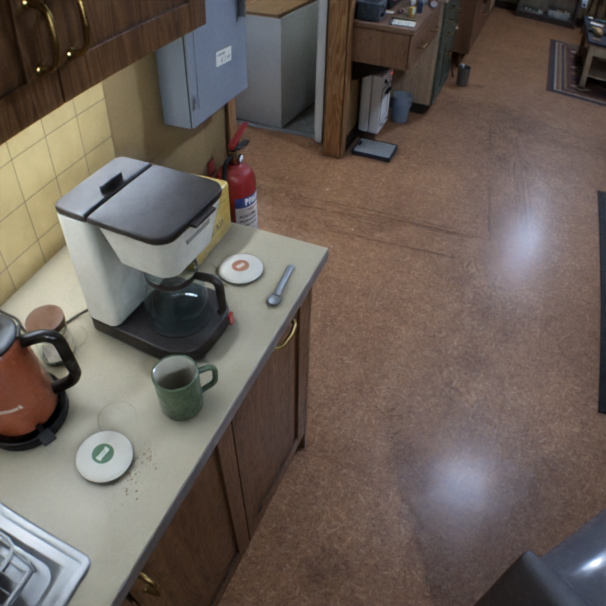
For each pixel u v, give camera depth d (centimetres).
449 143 363.0
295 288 122.6
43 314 100.7
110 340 110.0
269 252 131.3
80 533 80.4
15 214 112.8
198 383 94.0
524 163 348.8
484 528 173.3
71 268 125.8
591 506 177.7
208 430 95.7
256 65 345.7
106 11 78.8
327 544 169.5
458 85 441.2
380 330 237.6
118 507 84.2
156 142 157.4
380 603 155.6
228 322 112.4
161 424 96.2
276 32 324.2
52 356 102.0
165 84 148.5
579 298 255.7
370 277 262.0
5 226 111.0
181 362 96.8
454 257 274.8
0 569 66.9
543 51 533.1
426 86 378.9
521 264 272.7
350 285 257.6
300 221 292.7
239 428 119.5
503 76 465.3
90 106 124.9
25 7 62.8
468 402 211.0
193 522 110.3
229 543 140.8
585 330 240.2
